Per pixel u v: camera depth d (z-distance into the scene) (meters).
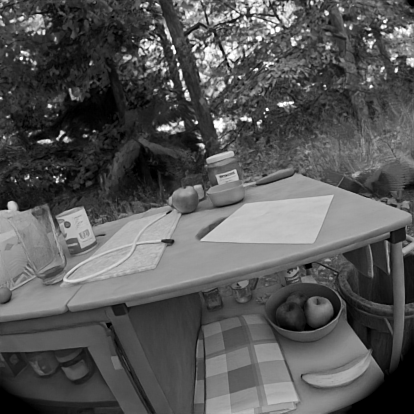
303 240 0.335
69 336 0.365
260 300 0.782
